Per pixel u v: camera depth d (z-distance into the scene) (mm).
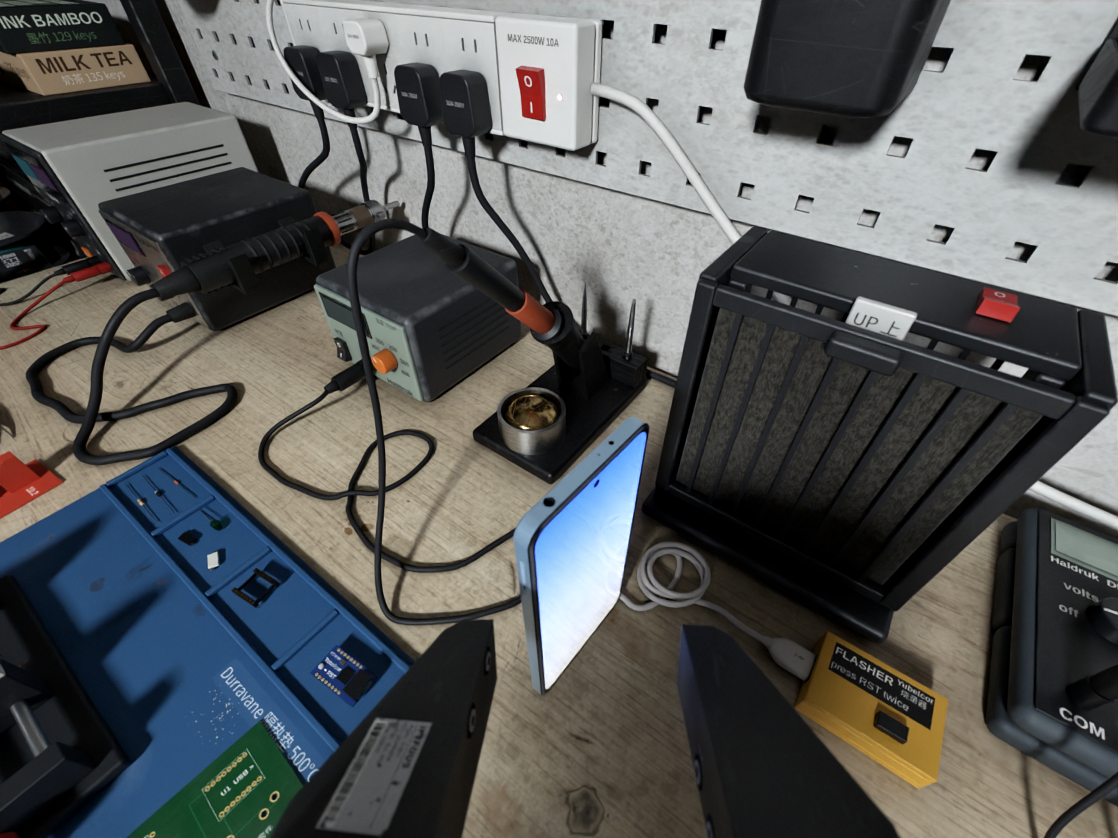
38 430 412
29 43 589
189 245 461
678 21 303
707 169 342
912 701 253
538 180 456
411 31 382
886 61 206
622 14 319
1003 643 280
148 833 222
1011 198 260
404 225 215
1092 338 202
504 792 238
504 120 378
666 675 278
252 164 640
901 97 223
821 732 258
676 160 337
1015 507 370
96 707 260
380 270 432
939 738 241
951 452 220
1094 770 231
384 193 601
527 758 248
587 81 338
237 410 433
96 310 549
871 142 281
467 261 247
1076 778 238
